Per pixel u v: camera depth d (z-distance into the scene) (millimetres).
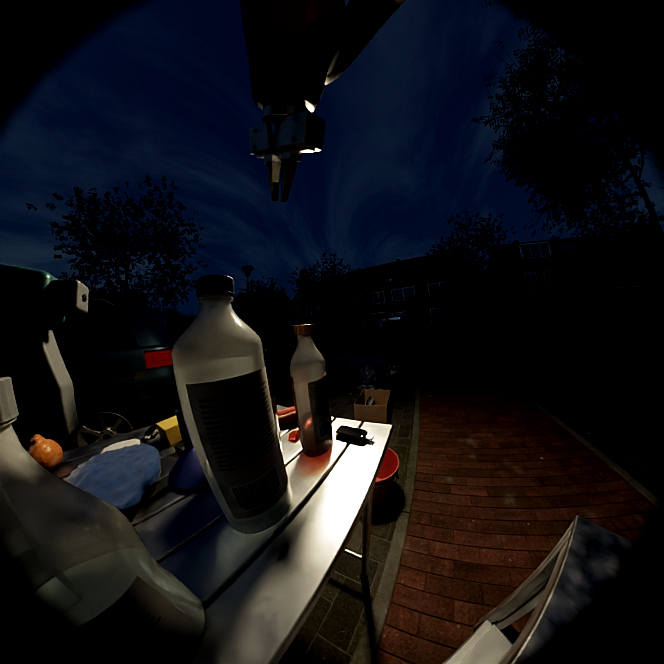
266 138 152
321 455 266
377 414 1432
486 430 916
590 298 1680
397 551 370
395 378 2159
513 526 265
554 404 777
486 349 2325
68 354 524
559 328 1013
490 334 2293
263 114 121
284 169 182
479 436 889
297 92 97
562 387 907
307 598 56
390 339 3181
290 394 2617
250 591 58
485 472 589
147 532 83
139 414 904
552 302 2407
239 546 100
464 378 2065
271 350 2747
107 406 691
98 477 97
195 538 97
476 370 2246
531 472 430
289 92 95
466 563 233
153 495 136
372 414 1455
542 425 666
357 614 177
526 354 1913
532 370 1548
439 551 316
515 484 427
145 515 102
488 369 2132
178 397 1210
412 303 3101
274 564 85
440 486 629
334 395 2395
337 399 2233
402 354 3071
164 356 1175
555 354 994
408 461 904
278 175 205
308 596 58
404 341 3036
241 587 60
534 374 1420
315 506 159
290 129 131
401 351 3079
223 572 70
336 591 258
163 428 266
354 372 3589
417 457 917
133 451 180
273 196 223
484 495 465
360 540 453
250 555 92
